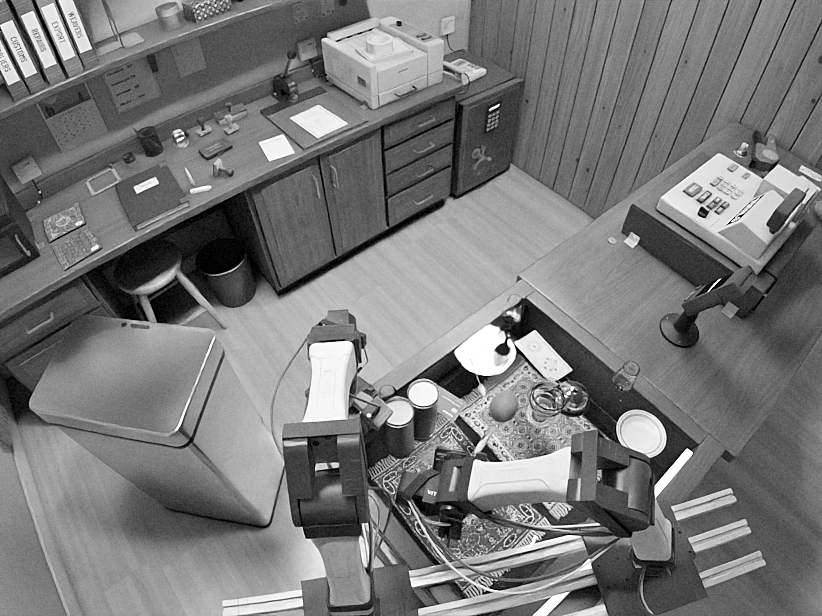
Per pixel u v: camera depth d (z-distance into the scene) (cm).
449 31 264.5
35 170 170.9
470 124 251.2
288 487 57.0
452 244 266.3
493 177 300.9
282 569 169.0
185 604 160.1
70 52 138.6
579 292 130.5
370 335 231.0
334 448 60.3
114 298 210.3
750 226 114.1
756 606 155.8
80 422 110.9
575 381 110.0
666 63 196.4
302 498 57.2
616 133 236.3
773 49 159.2
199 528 177.1
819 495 179.2
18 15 121.7
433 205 283.0
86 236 164.4
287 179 196.0
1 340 152.0
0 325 149.0
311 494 57.2
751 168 165.4
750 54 166.8
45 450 193.7
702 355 118.0
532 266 136.1
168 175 181.0
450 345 120.7
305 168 198.6
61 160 177.9
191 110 201.7
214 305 242.1
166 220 169.5
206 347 122.6
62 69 147.7
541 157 285.9
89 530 174.3
